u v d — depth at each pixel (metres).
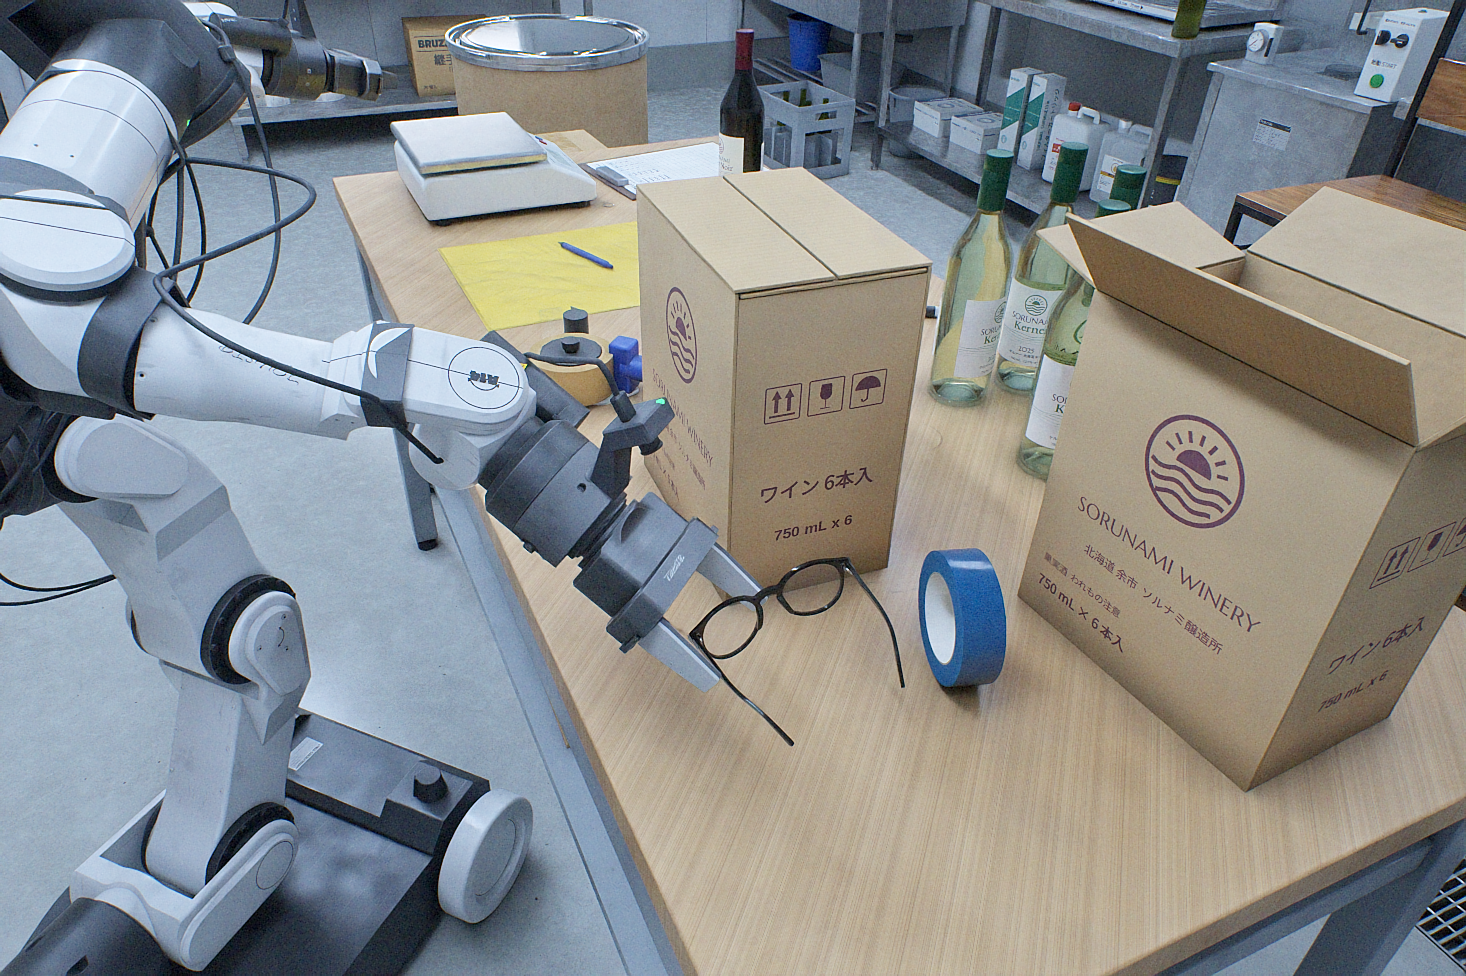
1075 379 0.850
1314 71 3.049
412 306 1.498
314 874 1.518
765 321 0.809
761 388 0.844
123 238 0.629
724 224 0.896
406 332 0.681
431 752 1.921
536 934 1.626
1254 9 3.394
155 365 0.633
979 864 0.746
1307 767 0.828
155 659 2.108
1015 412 1.283
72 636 2.159
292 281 3.658
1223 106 3.148
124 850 1.386
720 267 0.817
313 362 0.672
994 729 0.852
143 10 0.767
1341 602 0.694
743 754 0.824
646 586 0.703
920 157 5.010
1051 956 0.689
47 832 1.769
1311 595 0.708
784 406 0.863
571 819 1.517
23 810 1.805
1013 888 0.730
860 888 0.727
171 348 0.636
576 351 1.275
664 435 1.062
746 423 0.858
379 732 1.958
